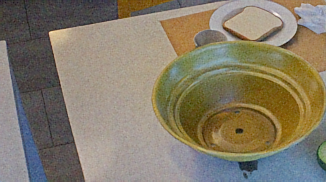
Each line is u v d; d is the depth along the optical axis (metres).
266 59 1.443
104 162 1.336
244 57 1.447
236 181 1.328
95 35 1.609
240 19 1.655
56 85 2.488
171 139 1.393
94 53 1.564
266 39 1.631
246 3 1.711
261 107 1.458
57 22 2.748
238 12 1.693
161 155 1.361
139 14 2.820
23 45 2.633
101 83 1.495
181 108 1.369
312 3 1.757
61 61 1.536
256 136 1.402
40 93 2.452
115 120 1.419
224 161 1.362
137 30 1.633
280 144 1.369
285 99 1.426
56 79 2.510
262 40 1.628
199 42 1.530
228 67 1.442
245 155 1.213
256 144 1.391
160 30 1.639
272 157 1.379
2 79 1.480
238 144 1.382
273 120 1.436
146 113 1.440
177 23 1.662
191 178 1.325
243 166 1.356
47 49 2.626
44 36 2.680
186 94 1.390
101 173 1.316
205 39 1.538
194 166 1.347
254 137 1.399
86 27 1.628
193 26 1.657
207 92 1.434
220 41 1.538
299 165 1.369
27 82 2.487
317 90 1.366
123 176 1.315
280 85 1.429
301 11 1.678
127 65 1.542
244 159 1.253
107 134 1.389
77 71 1.517
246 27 1.634
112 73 1.520
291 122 1.396
